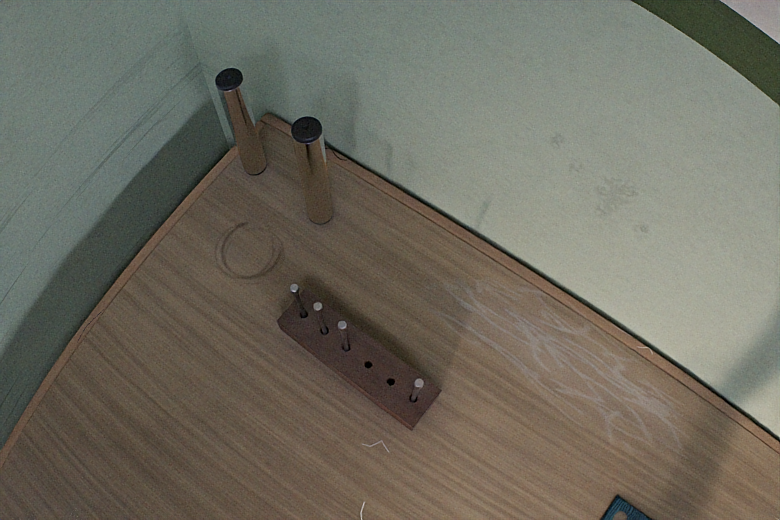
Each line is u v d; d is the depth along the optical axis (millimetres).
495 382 493
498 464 464
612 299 498
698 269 384
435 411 482
